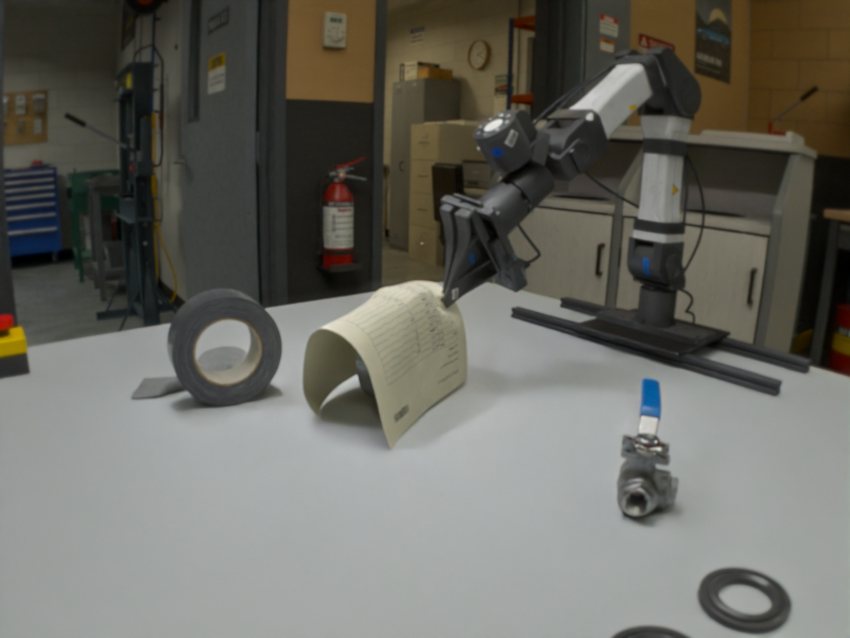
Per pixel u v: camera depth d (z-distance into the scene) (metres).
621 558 0.448
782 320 1.954
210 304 0.673
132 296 3.833
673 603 0.393
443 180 4.173
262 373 0.725
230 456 0.593
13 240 5.322
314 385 0.697
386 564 0.441
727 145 1.894
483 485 0.558
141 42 4.506
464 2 5.887
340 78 2.116
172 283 4.136
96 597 0.373
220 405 0.708
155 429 0.640
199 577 0.411
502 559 0.450
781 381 0.775
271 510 0.505
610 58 2.717
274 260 2.150
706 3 3.241
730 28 3.438
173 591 0.392
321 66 2.063
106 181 4.006
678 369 0.880
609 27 2.669
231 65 2.165
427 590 0.414
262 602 0.391
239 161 2.191
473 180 5.472
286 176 2.096
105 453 0.578
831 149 3.281
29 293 4.436
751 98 3.674
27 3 5.016
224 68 2.227
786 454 0.609
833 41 3.110
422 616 0.387
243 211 2.214
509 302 1.261
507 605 0.399
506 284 0.815
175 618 0.366
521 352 0.944
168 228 4.058
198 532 0.465
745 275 1.778
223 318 0.687
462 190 4.020
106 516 0.472
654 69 0.813
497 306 1.225
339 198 2.110
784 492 0.532
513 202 0.740
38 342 3.236
